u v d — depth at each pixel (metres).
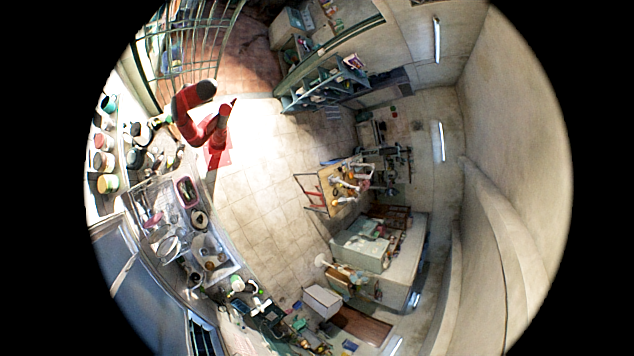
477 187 1.299
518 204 0.442
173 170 0.609
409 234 3.316
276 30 1.405
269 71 1.886
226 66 1.276
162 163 0.523
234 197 1.693
